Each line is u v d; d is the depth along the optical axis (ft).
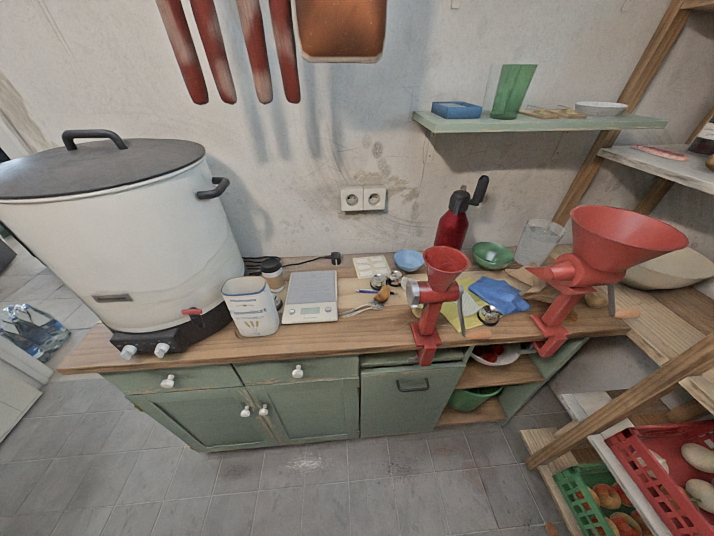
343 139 2.401
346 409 3.186
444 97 2.251
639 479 2.431
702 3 1.791
